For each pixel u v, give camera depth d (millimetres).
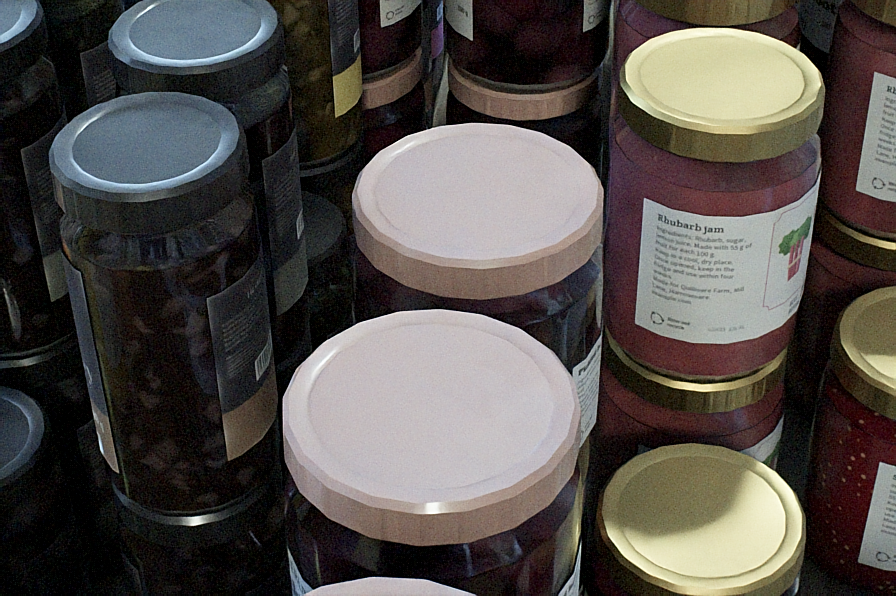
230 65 460
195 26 479
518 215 431
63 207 419
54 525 515
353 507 348
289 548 388
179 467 458
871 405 538
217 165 414
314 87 605
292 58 595
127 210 406
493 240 422
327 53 600
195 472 460
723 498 492
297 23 587
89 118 436
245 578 492
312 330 593
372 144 719
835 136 592
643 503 492
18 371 538
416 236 425
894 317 561
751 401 543
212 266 423
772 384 547
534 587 366
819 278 626
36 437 505
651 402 548
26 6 494
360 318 453
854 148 584
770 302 517
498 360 382
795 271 519
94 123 435
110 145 425
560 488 359
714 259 502
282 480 501
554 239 420
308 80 602
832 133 594
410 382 376
